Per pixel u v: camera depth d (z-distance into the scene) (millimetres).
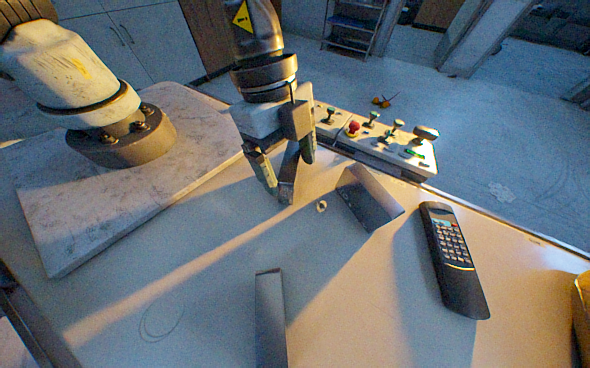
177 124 375
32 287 210
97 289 212
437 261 240
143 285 217
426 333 203
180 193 281
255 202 293
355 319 207
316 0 2749
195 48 1762
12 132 229
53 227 236
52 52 189
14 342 723
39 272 219
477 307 206
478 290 216
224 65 2132
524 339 204
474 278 223
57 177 282
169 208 278
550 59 3220
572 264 259
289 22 3178
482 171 1448
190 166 310
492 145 1656
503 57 3134
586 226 1190
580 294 211
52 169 290
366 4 2227
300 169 341
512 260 258
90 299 206
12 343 720
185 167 308
